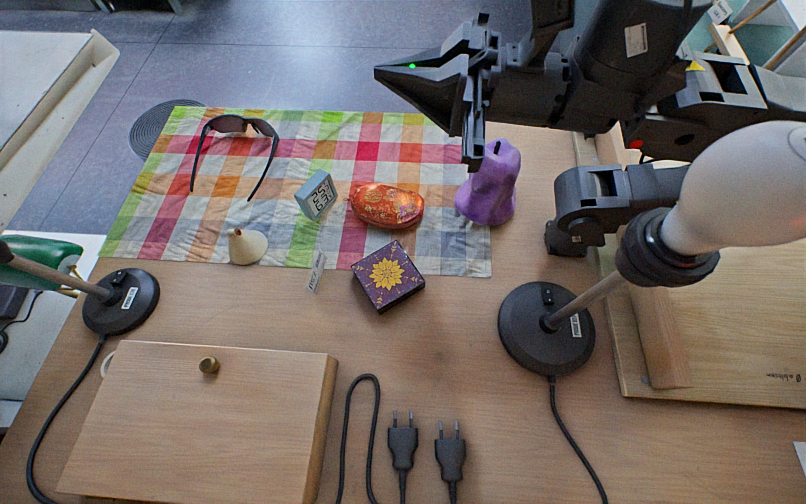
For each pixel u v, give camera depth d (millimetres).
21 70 491
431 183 551
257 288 477
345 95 1805
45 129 471
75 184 1578
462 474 375
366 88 1826
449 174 558
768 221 146
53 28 2136
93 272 494
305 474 328
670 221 199
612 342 430
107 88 1872
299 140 599
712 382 399
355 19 2108
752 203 146
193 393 363
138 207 542
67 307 1114
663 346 380
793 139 141
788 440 382
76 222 1484
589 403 403
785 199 140
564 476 372
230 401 359
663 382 377
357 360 431
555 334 418
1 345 1063
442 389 414
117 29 2116
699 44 1154
